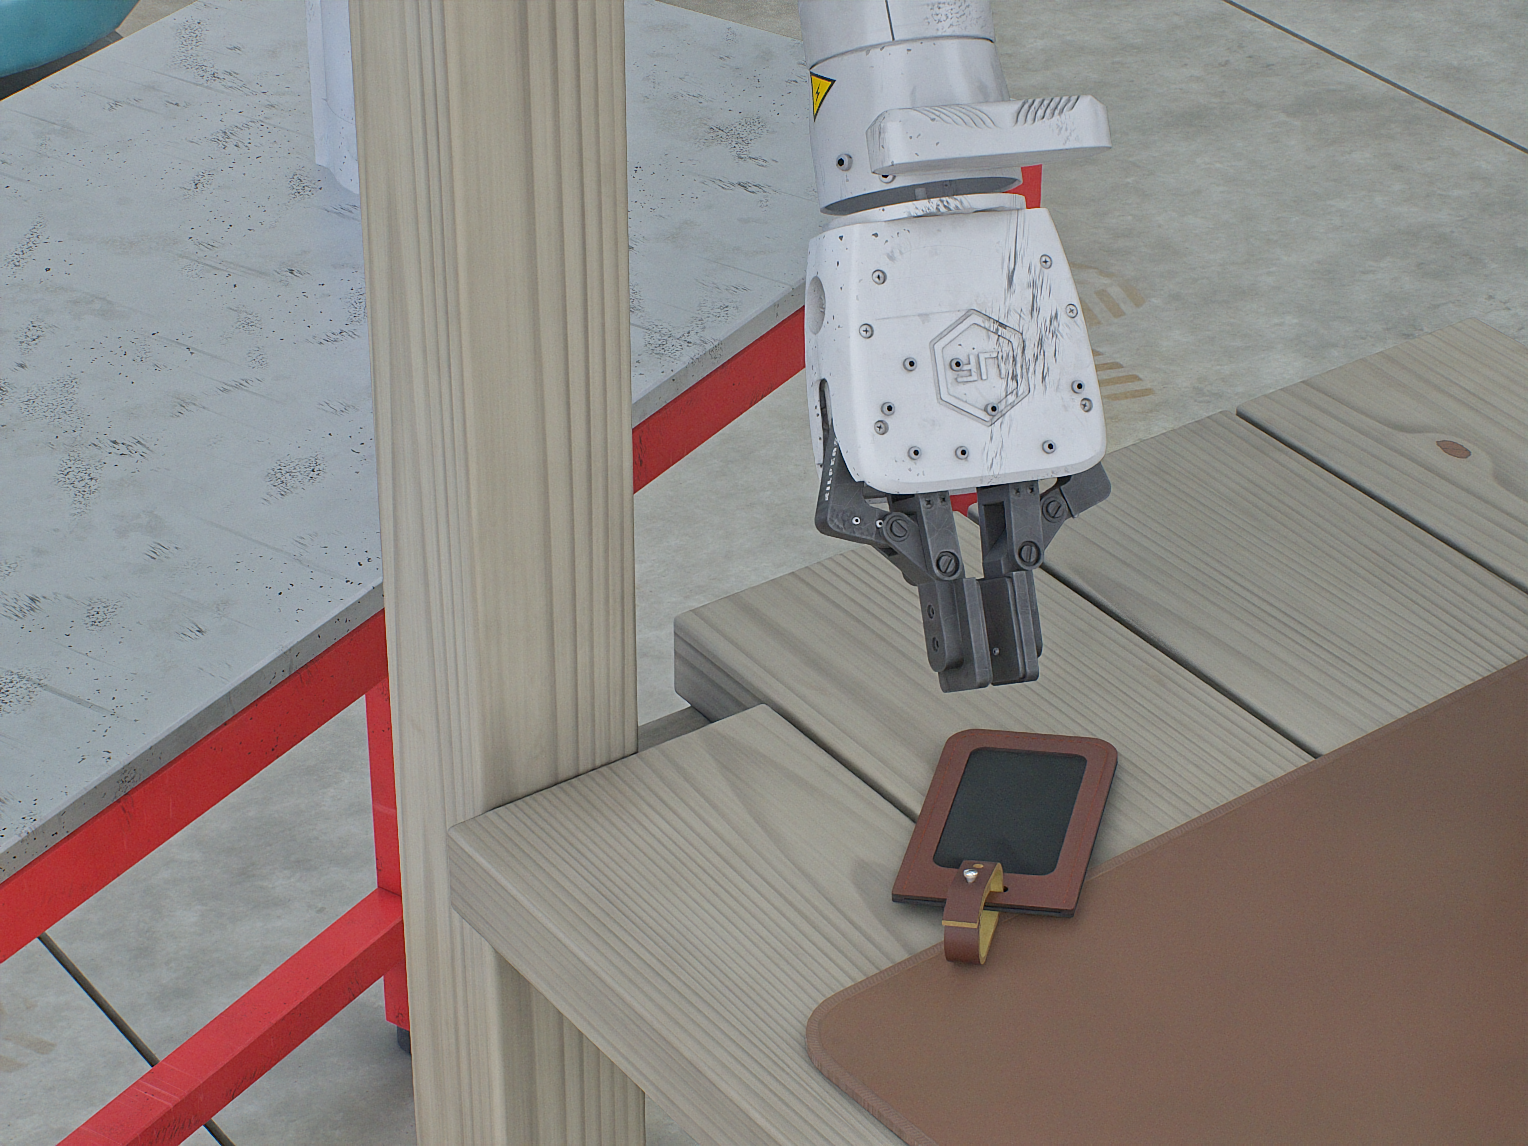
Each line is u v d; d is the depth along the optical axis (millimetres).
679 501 3255
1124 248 3656
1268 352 3481
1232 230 3689
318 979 2474
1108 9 4135
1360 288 3588
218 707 1541
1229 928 1334
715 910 1350
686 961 1325
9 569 1619
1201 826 1385
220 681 1546
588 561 1378
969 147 1318
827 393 1379
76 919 2756
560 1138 1508
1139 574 1540
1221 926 1335
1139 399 3407
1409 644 1497
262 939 2736
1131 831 1391
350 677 1619
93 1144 2335
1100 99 3941
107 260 1860
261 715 1572
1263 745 1438
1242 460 1618
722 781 1417
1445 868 1364
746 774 1421
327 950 2500
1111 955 1321
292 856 2821
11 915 1470
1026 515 1383
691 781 1417
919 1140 1238
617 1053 1329
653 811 1401
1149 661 1486
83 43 2917
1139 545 1559
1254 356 3475
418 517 1372
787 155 1961
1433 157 3826
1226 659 1488
